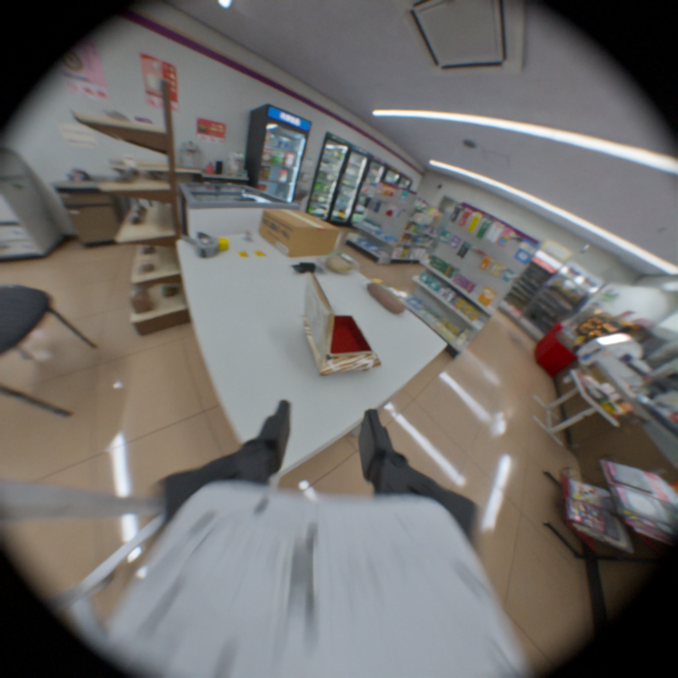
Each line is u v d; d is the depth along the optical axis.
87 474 0.472
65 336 0.793
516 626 0.427
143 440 0.661
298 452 0.255
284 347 0.389
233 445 0.827
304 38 1.144
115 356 0.866
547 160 1.557
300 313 0.479
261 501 0.051
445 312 2.094
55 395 0.586
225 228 0.907
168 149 0.558
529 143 1.480
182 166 1.886
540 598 0.503
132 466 0.570
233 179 2.272
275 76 1.723
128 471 0.551
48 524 0.328
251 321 0.413
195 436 0.784
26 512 0.111
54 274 1.078
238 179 2.317
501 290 1.554
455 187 4.540
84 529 0.367
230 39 1.218
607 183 1.247
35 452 0.425
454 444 1.158
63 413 0.541
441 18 0.669
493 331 2.941
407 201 2.730
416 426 1.205
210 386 1.002
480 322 1.761
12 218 0.839
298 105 2.175
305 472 0.844
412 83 1.430
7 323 0.376
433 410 1.340
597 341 1.856
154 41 0.940
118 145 1.333
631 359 1.410
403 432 1.151
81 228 1.334
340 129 2.844
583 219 2.189
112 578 0.321
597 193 1.475
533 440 1.348
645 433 0.791
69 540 0.330
